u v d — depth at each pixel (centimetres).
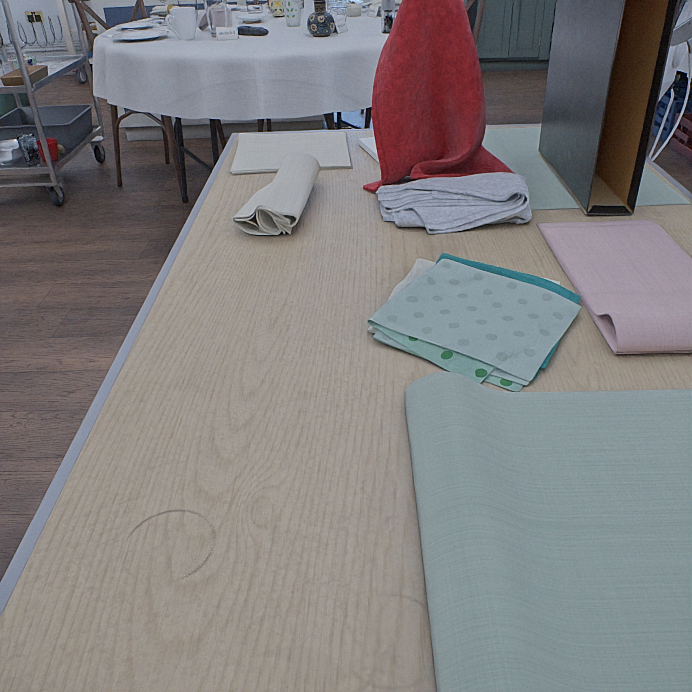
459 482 47.0
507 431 54.4
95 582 44.4
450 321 67.5
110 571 45.1
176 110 222.1
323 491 50.7
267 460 53.8
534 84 490.5
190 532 47.8
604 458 52.0
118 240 276.9
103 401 60.9
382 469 52.5
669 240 84.5
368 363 64.8
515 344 64.0
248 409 59.4
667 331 63.8
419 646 39.8
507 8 501.7
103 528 48.3
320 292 77.0
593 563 43.8
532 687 34.5
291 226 89.7
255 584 43.9
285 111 216.8
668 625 39.7
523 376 61.3
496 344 64.0
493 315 68.2
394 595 42.8
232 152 123.1
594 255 81.6
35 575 45.0
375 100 95.7
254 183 108.6
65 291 240.5
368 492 50.5
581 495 48.8
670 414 56.0
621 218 92.1
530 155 116.1
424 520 46.0
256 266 83.2
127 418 58.8
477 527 43.4
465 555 41.8
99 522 48.8
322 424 57.3
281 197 91.9
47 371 198.2
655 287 74.6
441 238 88.4
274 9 275.3
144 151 380.9
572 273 77.8
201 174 343.6
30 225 294.1
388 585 43.5
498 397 58.1
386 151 97.9
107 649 40.2
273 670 38.8
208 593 43.4
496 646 36.1
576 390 60.1
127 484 52.0
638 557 44.1
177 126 287.5
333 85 213.5
